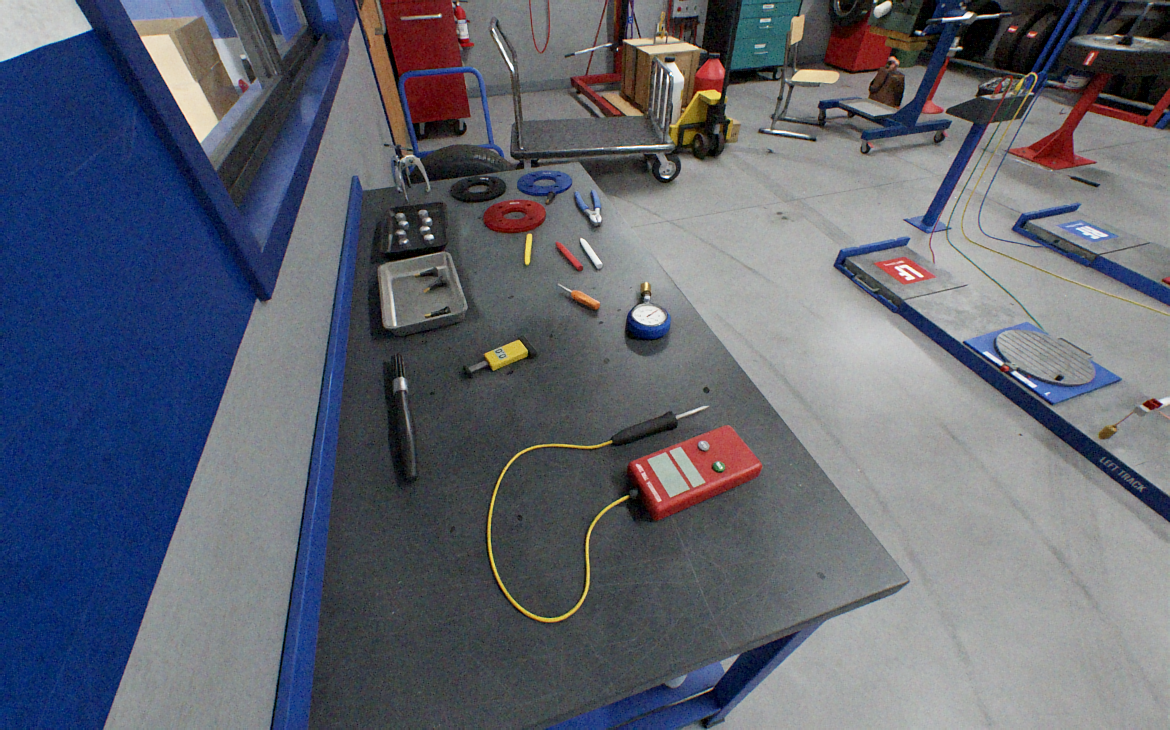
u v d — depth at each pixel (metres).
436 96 3.794
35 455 0.233
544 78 5.042
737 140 3.853
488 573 0.490
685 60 3.824
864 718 1.084
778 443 0.604
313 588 0.462
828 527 0.520
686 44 3.933
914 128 3.596
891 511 1.457
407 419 0.618
